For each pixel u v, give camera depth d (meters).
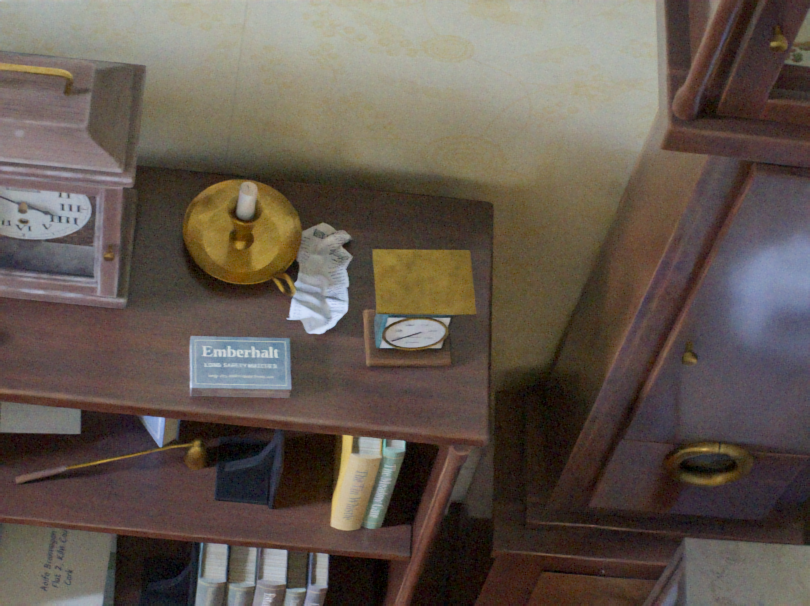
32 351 2.551
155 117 2.659
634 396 2.729
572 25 2.471
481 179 2.748
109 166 2.339
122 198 2.373
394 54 2.532
